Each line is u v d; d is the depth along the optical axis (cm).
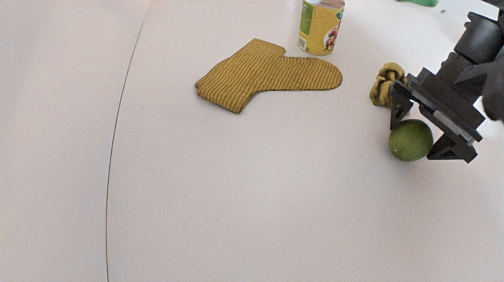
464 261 15.8
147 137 27.2
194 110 29.8
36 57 13.2
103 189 21.7
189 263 18.3
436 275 15.7
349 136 26.8
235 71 32.1
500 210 18.4
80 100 20.3
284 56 36.2
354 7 52.8
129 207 21.4
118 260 17.8
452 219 19.1
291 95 31.2
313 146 26.1
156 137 27.1
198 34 42.5
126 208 21.3
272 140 26.7
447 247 17.2
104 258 17.4
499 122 27.9
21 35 11.1
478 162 23.3
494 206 18.9
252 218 21.1
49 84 15.1
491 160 23.3
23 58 11.5
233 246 19.4
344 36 41.9
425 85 17.2
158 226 20.4
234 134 27.3
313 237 19.8
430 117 17.6
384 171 23.7
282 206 21.8
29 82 12.3
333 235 19.7
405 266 16.9
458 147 16.5
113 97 29.2
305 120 28.4
